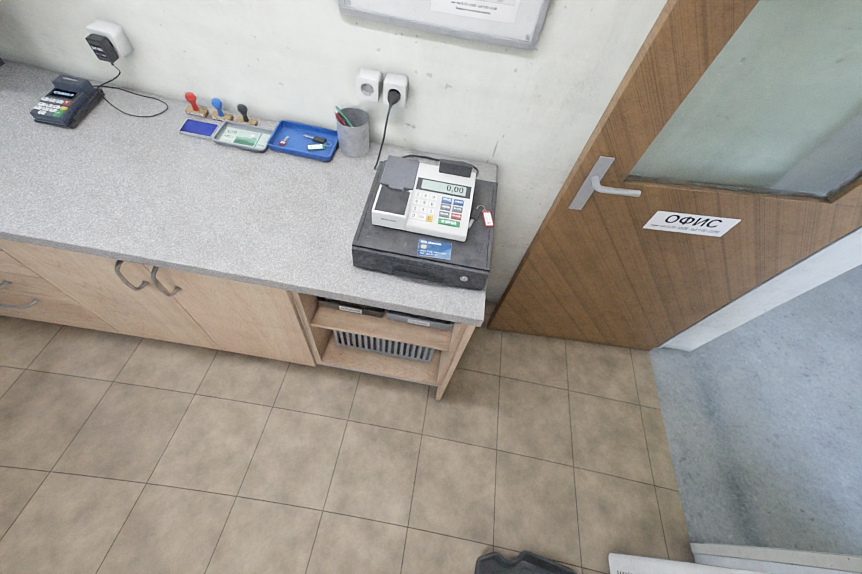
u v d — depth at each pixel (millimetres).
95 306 1457
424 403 1772
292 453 1616
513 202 1480
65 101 1225
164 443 1603
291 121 1323
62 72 1364
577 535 1561
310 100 1267
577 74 1071
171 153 1220
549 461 1692
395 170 1048
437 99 1189
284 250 1065
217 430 1641
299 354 1567
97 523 1459
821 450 1848
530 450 1708
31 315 1633
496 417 1769
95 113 1277
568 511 1600
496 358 1925
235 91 1292
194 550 1435
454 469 1638
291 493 1543
